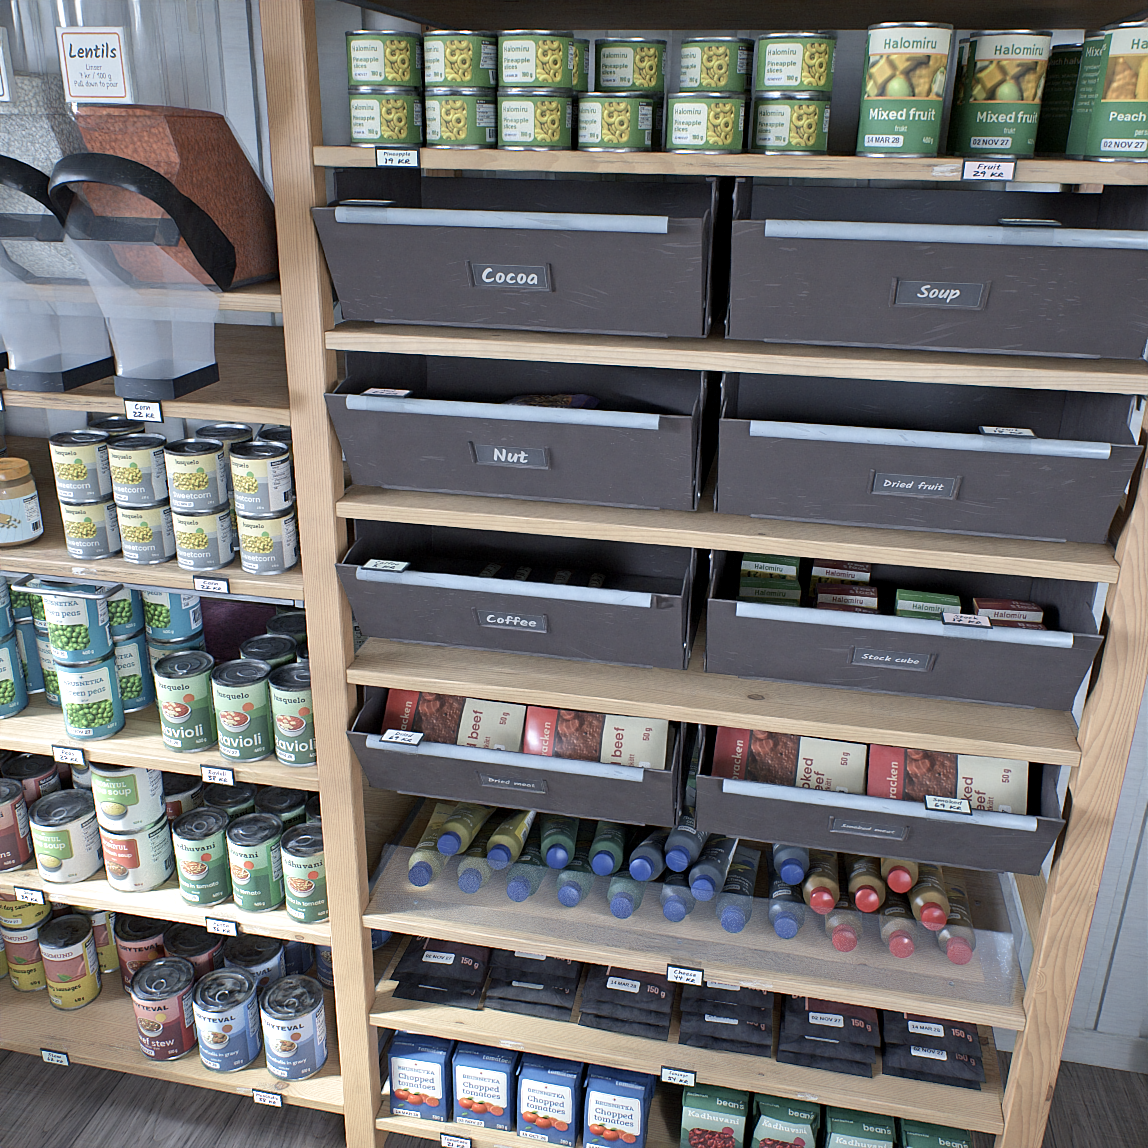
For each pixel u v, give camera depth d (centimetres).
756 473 109.6
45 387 112.4
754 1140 144.1
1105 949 179.8
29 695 154.4
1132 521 105.1
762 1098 145.0
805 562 142.1
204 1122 173.0
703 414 113.8
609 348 109.6
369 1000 147.9
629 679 128.0
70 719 142.4
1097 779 114.7
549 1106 148.6
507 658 132.6
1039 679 111.6
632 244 102.3
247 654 143.5
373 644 135.6
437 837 148.5
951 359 106.1
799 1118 142.4
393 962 156.9
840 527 116.4
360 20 152.5
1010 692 114.2
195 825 148.2
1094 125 97.7
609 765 120.2
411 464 118.2
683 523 116.8
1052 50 117.5
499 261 106.6
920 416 132.8
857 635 111.6
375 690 135.4
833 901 135.6
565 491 117.0
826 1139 143.0
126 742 143.1
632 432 108.4
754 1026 143.1
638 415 105.6
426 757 127.5
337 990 146.9
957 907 139.3
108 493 132.2
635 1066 141.2
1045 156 119.0
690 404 138.0
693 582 120.5
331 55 154.9
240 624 176.5
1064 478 102.6
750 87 109.8
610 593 112.6
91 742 143.0
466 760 126.2
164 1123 172.7
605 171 103.9
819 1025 141.8
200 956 166.3
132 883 150.9
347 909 141.7
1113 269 95.2
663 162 102.5
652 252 102.6
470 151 105.7
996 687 114.0
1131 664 109.8
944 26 96.3
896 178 99.0
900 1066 137.9
